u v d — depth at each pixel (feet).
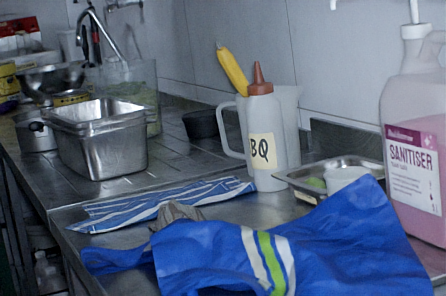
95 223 4.214
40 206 4.894
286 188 4.398
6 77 9.939
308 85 5.125
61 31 10.941
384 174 4.070
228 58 4.450
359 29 4.379
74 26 12.347
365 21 4.300
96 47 10.116
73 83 9.444
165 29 7.809
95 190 4.982
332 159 4.348
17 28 11.980
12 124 8.429
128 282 3.313
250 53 5.918
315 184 4.107
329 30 4.706
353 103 4.622
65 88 9.401
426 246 3.216
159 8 7.856
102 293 3.242
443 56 3.702
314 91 5.063
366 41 4.337
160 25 7.942
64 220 4.396
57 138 5.797
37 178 5.574
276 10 5.337
